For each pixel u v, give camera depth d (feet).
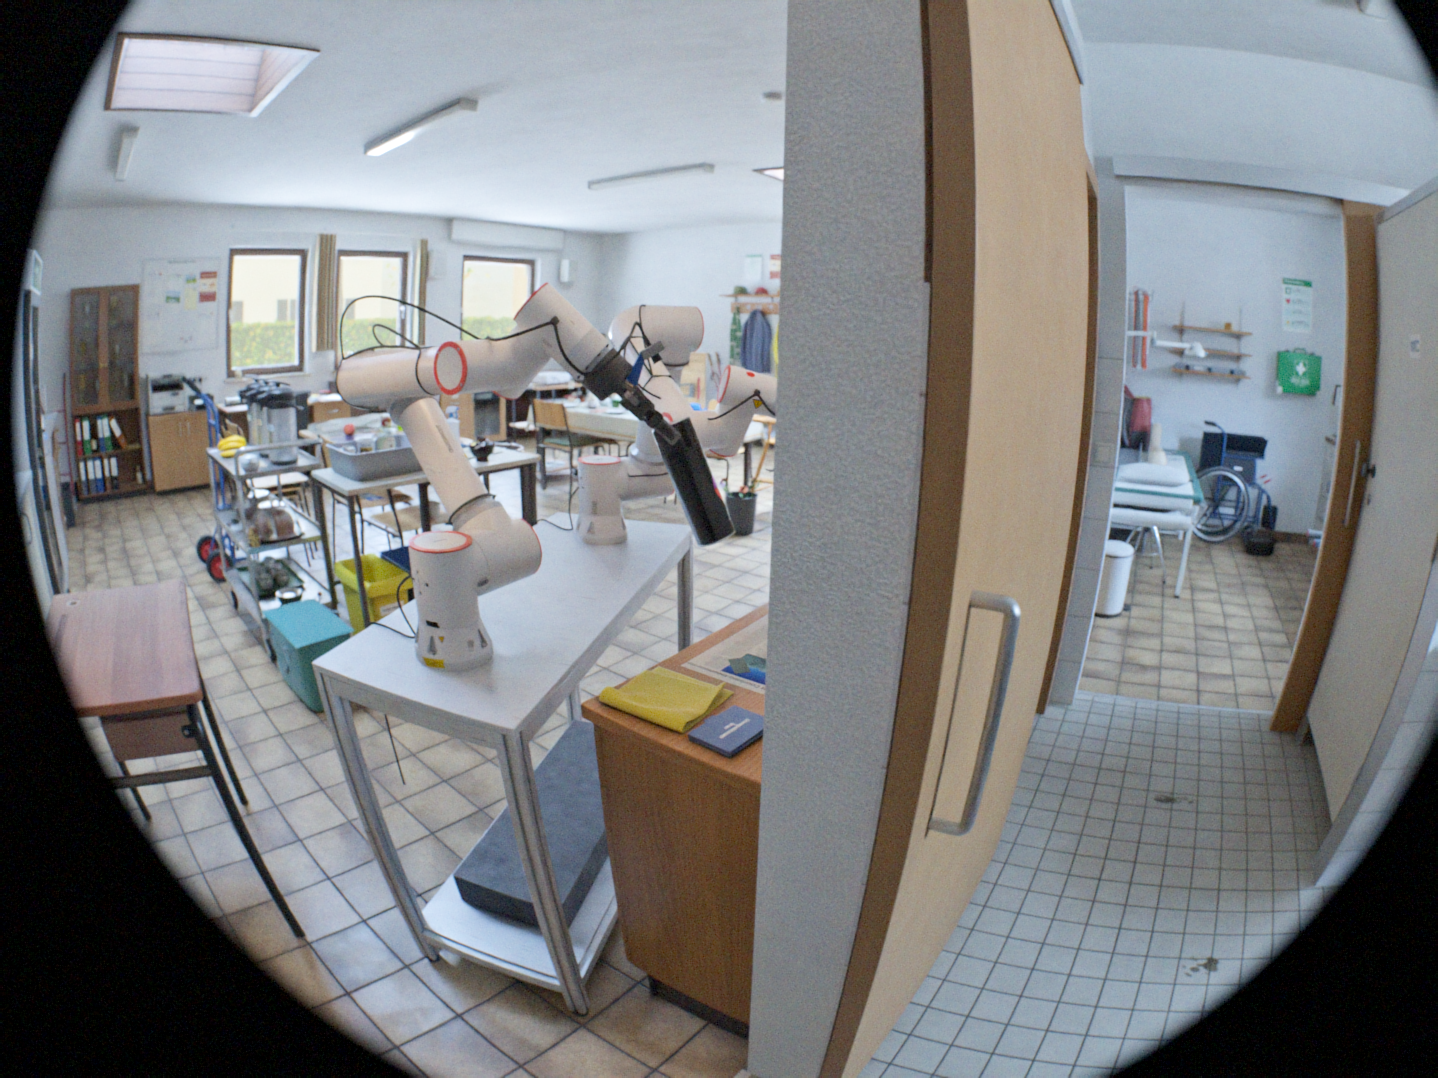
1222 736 6.525
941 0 1.765
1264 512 13.877
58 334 10.876
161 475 13.761
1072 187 3.786
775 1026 2.641
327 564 7.944
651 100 11.324
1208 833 4.792
